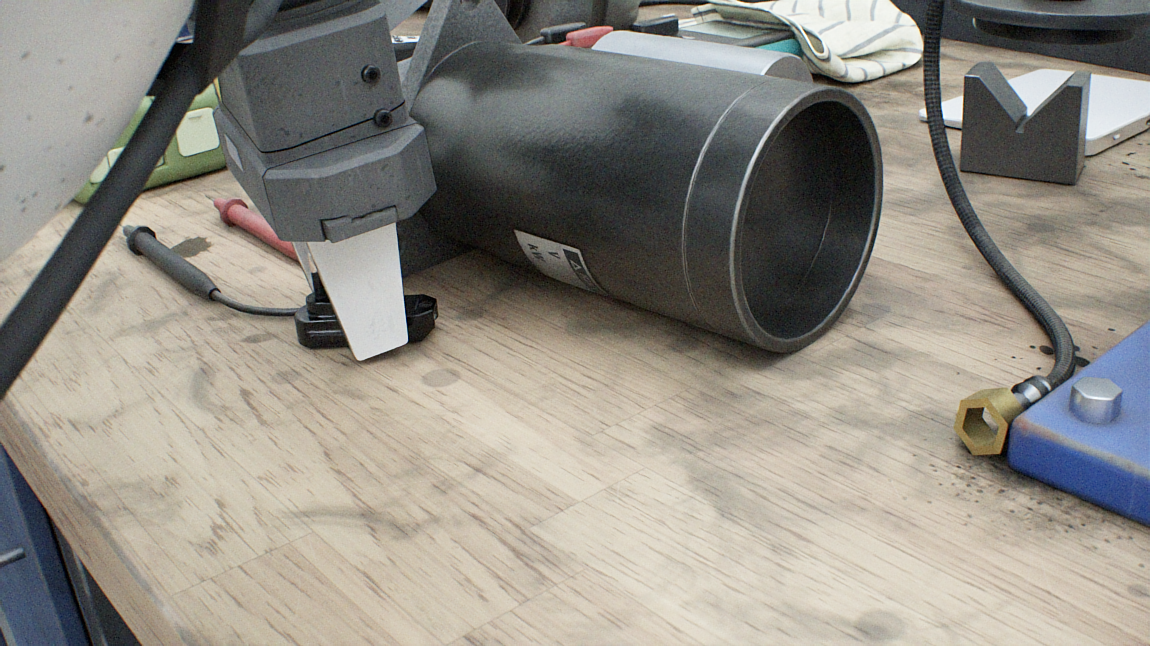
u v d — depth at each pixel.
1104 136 0.598
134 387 0.417
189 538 0.326
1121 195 0.540
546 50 0.456
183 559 0.316
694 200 0.373
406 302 0.444
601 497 0.334
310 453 0.367
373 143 0.364
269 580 0.306
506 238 0.451
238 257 0.534
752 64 0.460
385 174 0.360
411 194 0.369
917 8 0.896
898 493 0.325
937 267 0.472
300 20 0.356
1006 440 0.330
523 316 0.453
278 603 0.297
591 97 0.415
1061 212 0.522
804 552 0.303
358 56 0.358
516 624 0.285
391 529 0.326
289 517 0.334
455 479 0.348
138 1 0.140
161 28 0.152
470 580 0.302
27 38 0.128
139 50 0.151
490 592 0.297
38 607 0.773
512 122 0.433
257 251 0.540
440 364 0.419
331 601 0.297
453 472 0.352
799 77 0.473
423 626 0.286
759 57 0.463
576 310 0.455
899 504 0.320
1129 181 0.558
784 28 0.756
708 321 0.397
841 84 0.763
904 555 0.299
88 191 0.617
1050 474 0.317
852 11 0.856
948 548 0.300
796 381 0.390
